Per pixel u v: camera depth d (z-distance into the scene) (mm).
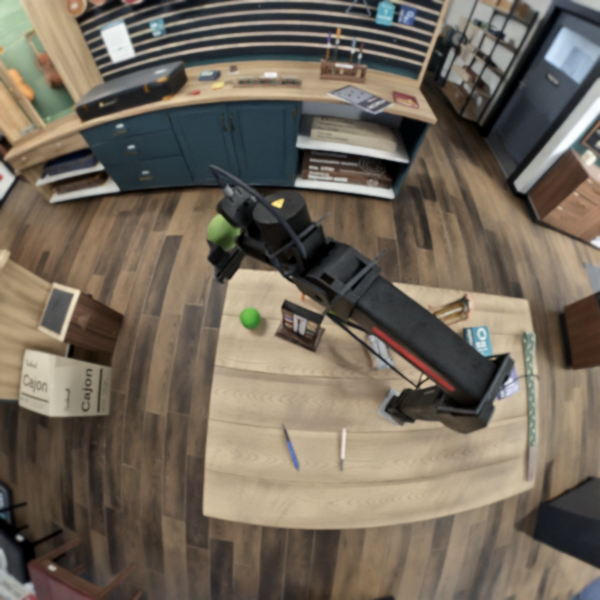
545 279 1760
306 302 737
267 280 756
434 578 922
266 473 569
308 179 1793
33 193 1974
